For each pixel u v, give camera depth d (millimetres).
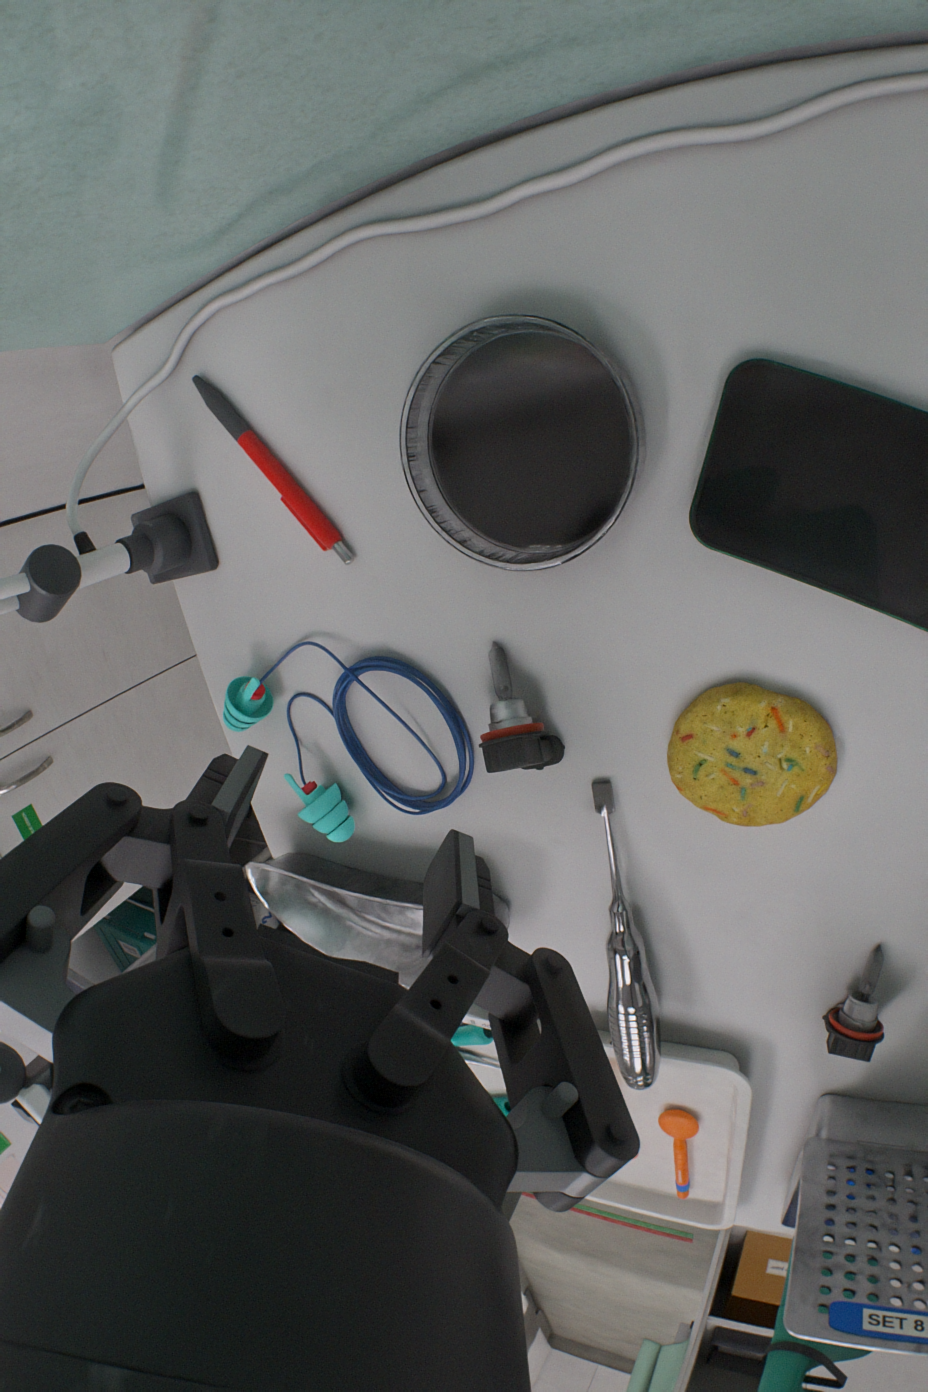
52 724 1148
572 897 344
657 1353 1410
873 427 180
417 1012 112
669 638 257
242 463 316
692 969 328
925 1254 197
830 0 106
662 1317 2750
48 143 123
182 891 115
